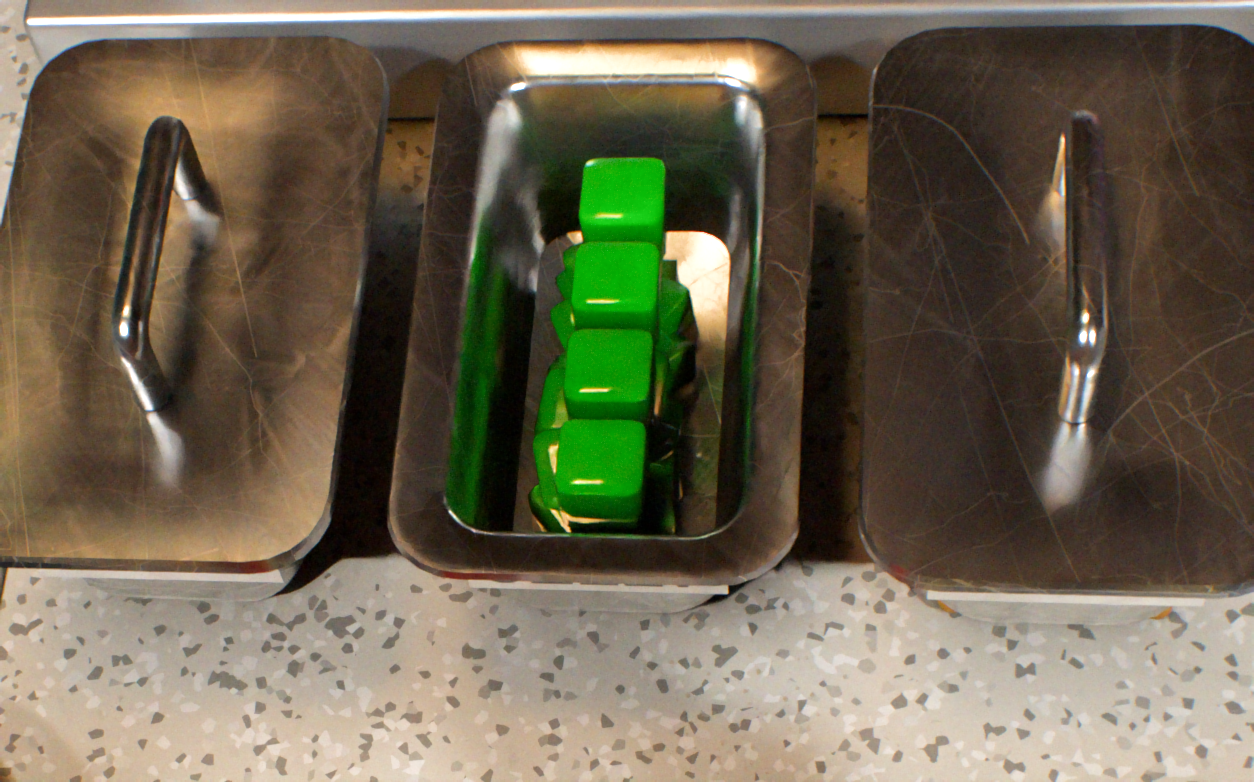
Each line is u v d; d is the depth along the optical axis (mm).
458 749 649
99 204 665
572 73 665
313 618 673
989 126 635
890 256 619
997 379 601
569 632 660
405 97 735
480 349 649
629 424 626
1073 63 637
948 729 632
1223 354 592
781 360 614
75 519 618
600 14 693
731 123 668
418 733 653
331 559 681
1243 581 565
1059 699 631
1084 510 579
